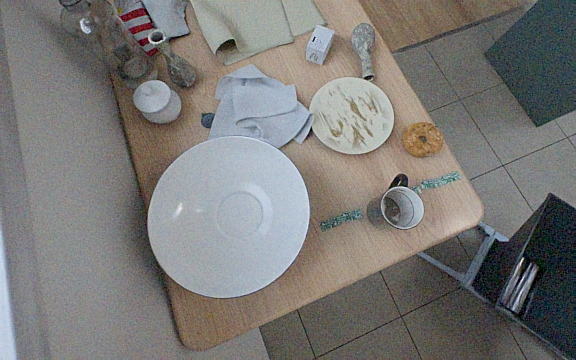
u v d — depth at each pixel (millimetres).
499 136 1392
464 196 536
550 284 1088
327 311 1152
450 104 1440
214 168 501
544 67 1268
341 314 1150
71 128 418
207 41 580
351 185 539
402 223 483
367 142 554
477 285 1150
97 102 527
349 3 668
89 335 306
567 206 893
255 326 469
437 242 513
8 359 209
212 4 645
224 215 511
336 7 664
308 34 640
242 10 650
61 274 302
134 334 377
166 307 482
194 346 457
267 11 650
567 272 1074
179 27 622
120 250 419
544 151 1372
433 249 1230
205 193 502
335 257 500
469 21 1598
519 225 1266
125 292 392
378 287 1182
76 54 520
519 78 1397
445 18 1602
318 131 553
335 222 516
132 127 567
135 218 497
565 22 1131
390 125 557
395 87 603
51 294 281
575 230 936
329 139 553
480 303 1169
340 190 536
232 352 701
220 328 465
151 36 464
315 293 482
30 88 366
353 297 1169
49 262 293
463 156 1359
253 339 934
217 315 470
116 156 517
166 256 421
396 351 1114
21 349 214
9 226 243
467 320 1150
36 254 282
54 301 281
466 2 1638
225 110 573
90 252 357
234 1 658
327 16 656
